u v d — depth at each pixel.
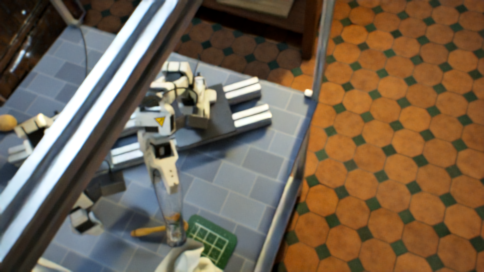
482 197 1.680
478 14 2.144
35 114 1.110
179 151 1.016
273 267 1.612
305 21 1.859
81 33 1.238
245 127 1.015
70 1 2.227
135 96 0.193
